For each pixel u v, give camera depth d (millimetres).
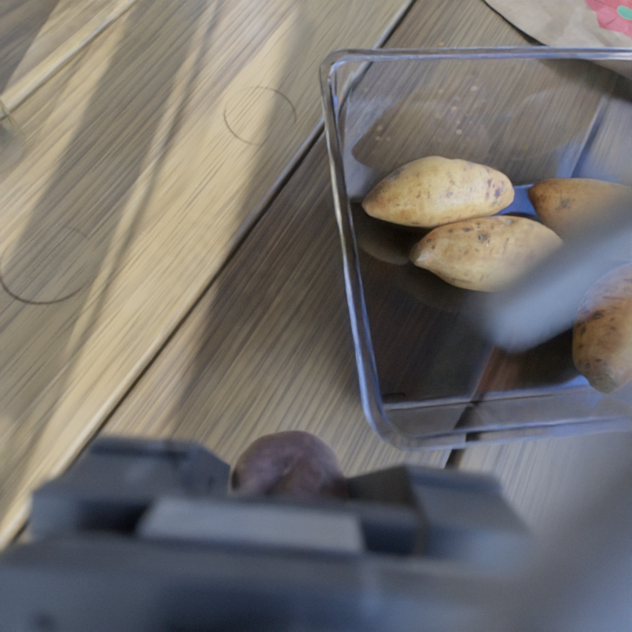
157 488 76
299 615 60
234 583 59
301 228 291
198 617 60
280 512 74
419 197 251
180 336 257
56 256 267
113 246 273
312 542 68
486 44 367
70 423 235
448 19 373
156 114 310
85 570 58
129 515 74
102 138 299
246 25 348
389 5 372
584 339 245
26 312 253
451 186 247
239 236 287
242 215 290
